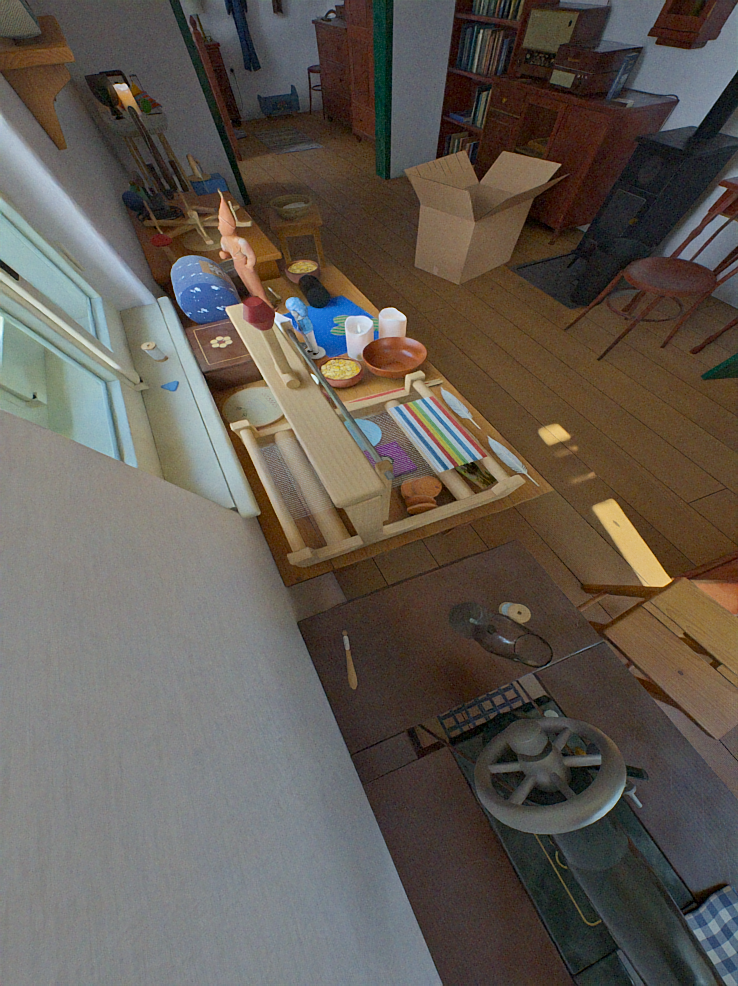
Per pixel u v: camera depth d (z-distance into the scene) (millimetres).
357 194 3113
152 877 152
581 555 1293
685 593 816
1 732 130
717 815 411
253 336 378
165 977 137
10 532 177
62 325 518
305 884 242
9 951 104
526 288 2236
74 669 170
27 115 672
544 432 1607
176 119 2429
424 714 473
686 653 750
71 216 676
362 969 250
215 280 835
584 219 2383
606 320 2034
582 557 1289
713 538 1311
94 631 192
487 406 1705
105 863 139
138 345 803
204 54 2917
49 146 705
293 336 423
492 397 1736
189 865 171
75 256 741
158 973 136
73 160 864
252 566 493
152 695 206
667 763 437
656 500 1403
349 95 3648
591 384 1761
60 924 118
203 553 369
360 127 3646
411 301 2201
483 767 334
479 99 2631
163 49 2131
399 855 402
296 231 1982
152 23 2031
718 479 1445
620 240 1881
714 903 372
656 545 1304
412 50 2517
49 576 184
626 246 1895
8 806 121
